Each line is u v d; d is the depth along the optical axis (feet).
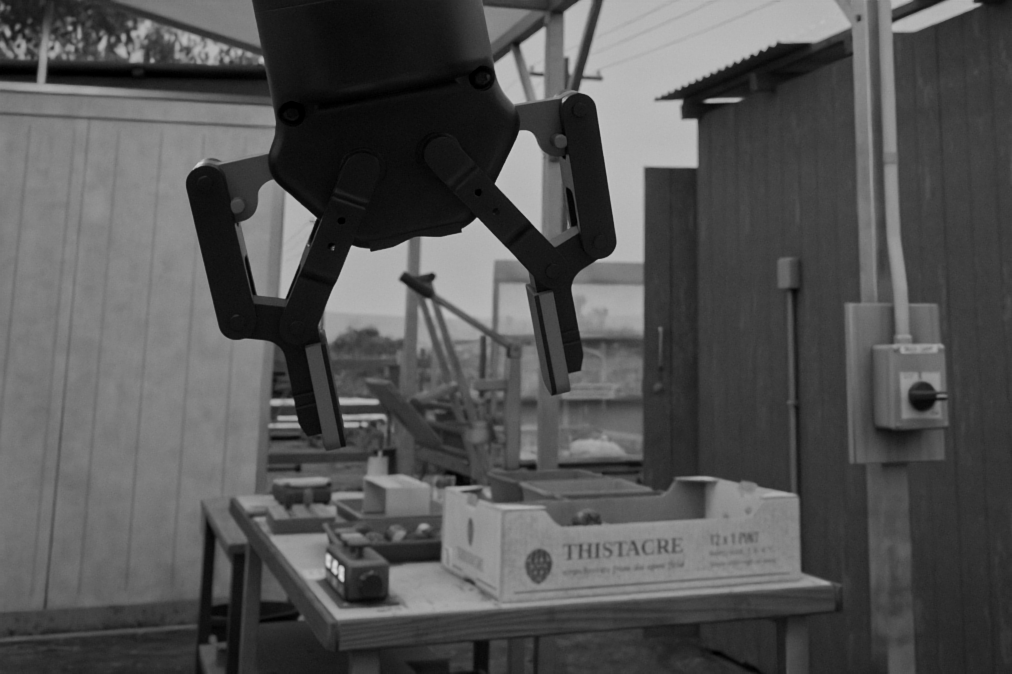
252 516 9.440
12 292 20.034
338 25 1.439
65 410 19.971
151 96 17.120
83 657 17.994
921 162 14.029
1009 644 12.075
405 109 1.537
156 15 17.339
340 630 5.874
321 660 12.310
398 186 1.537
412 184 1.541
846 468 14.964
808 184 16.319
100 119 20.948
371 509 9.556
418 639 5.978
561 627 6.206
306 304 1.513
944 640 12.993
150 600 19.863
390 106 1.533
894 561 6.559
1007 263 12.535
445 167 1.522
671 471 19.116
